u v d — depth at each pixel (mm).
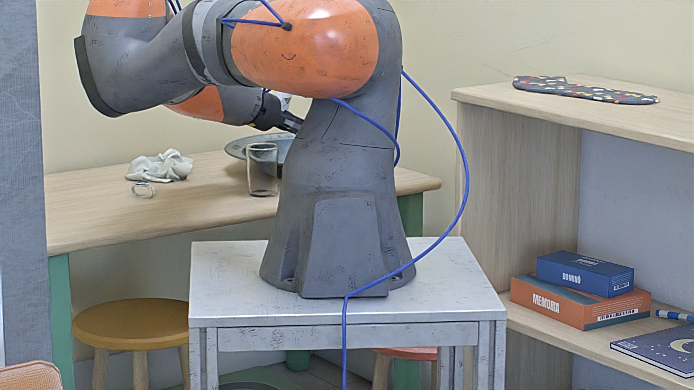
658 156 2707
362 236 2234
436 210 3277
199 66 2366
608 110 2479
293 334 2193
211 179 3145
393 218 2322
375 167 2285
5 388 1167
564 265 2675
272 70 2226
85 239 2702
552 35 2917
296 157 2297
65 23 3180
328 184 2266
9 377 1175
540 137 2794
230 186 3085
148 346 2862
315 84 2207
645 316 2656
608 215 2828
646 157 2731
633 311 2639
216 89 2859
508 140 2749
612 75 2804
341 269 2243
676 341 2508
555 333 2577
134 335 2883
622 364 2444
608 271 2633
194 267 2413
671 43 2678
